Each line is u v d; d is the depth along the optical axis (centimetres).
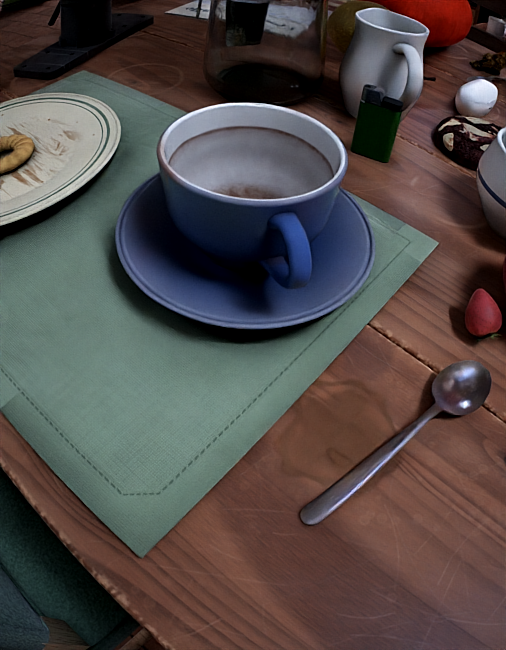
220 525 22.5
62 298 29.0
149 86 46.2
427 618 20.3
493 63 55.8
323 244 31.5
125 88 45.1
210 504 23.1
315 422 26.0
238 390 26.3
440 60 57.4
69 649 36.5
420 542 22.5
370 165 40.0
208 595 20.5
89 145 36.2
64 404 25.0
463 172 41.3
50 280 29.8
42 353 26.7
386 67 38.8
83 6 46.5
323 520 23.0
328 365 27.8
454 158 41.6
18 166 34.9
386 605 20.7
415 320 30.6
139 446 24.0
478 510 23.6
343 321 29.6
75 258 30.9
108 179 35.7
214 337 28.1
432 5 50.5
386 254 33.2
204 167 31.1
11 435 24.1
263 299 28.2
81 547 21.2
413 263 33.0
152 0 65.6
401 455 25.2
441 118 46.7
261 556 21.8
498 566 21.8
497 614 20.2
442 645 19.4
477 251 34.9
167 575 20.9
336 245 31.2
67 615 41.7
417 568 21.7
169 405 25.5
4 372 25.8
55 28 249.3
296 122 29.3
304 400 26.8
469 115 47.0
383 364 28.5
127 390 25.8
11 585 32.7
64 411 24.7
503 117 49.2
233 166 32.0
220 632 19.6
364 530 22.8
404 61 38.4
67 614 41.8
